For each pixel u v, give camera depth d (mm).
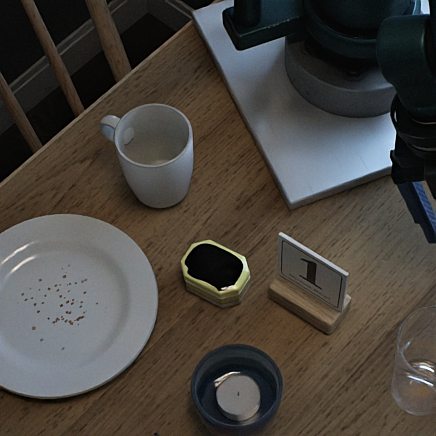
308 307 957
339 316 955
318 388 946
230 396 918
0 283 999
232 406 913
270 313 983
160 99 1107
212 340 972
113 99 1109
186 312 987
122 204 1047
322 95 1050
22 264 1010
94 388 936
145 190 993
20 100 1969
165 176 969
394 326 972
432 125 832
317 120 1067
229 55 1111
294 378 951
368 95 1032
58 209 1047
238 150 1072
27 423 940
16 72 1927
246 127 1086
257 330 976
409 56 734
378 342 965
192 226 1032
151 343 973
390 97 1044
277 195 1045
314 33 1014
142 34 2095
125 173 989
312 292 958
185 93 1109
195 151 1074
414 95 771
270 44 1116
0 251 1008
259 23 1018
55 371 949
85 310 984
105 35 1334
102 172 1066
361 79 1033
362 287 993
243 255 1014
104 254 1006
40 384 940
